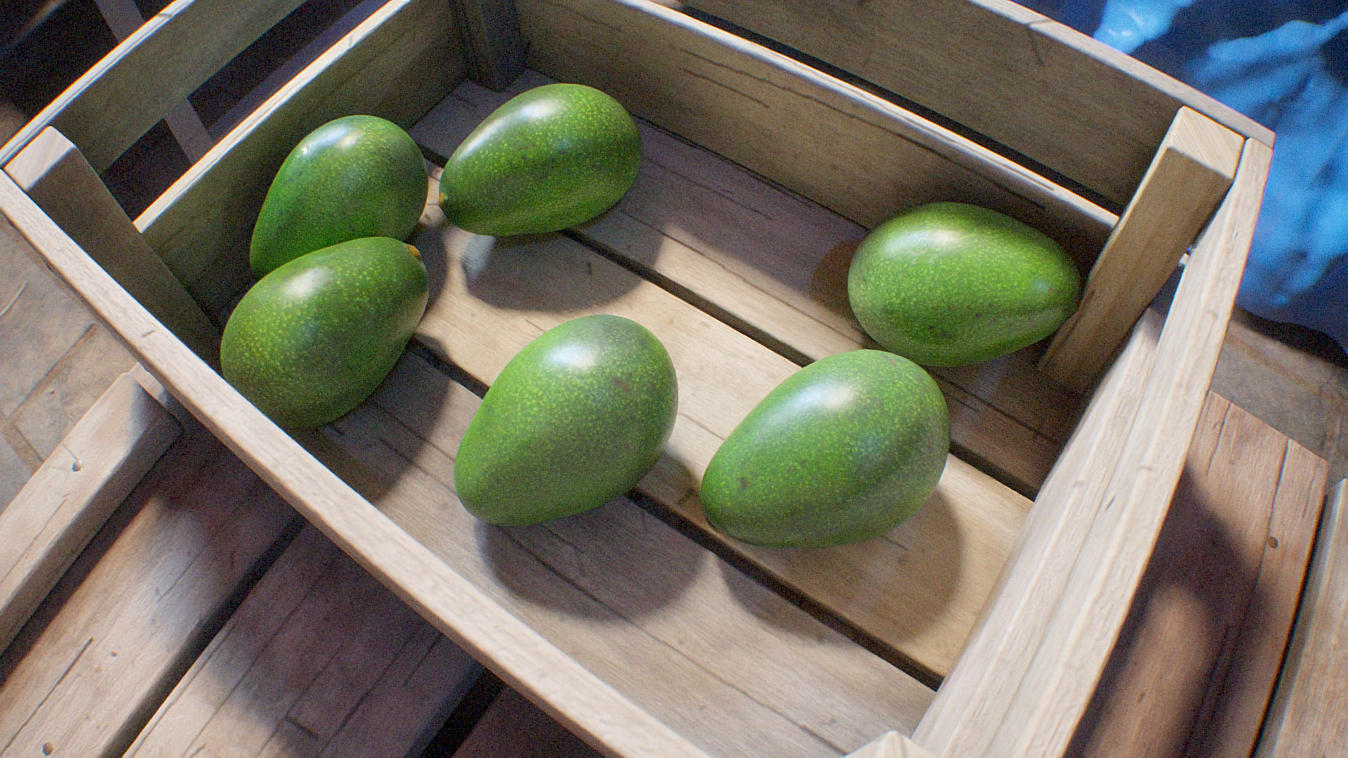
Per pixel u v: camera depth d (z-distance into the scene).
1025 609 0.252
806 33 0.347
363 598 0.346
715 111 0.421
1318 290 1.156
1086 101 0.289
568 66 0.463
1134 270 0.300
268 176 0.392
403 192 0.381
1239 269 0.225
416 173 0.387
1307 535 0.346
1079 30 1.178
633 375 0.303
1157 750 0.304
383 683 0.328
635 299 0.404
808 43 0.351
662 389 0.311
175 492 0.371
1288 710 0.308
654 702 0.313
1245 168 0.246
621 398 0.300
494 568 0.341
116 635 0.336
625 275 0.411
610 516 0.351
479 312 0.403
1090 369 0.355
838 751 0.302
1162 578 0.340
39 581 0.334
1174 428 0.201
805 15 0.340
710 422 0.371
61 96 0.282
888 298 0.342
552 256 0.418
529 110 0.373
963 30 0.299
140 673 0.328
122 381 0.377
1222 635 0.326
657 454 0.322
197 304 0.390
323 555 0.355
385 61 0.421
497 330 0.397
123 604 0.343
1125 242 0.293
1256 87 1.041
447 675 0.330
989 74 0.307
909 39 0.318
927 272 0.330
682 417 0.373
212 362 0.385
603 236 0.423
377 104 0.432
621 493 0.324
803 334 0.392
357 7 1.403
